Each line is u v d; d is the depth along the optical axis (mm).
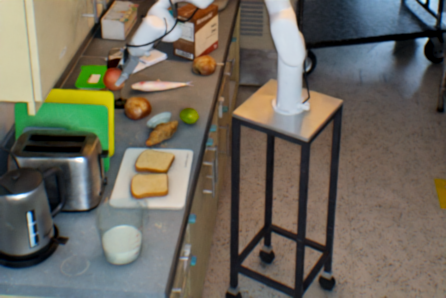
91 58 3256
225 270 3417
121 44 3380
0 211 2106
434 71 5129
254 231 3649
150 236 2255
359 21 5129
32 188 2100
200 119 2831
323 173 4071
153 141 2658
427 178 4055
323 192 3925
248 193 3906
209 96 2983
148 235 2259
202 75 3135
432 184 4010
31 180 2125
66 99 2546
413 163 4173
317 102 2964
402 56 5317
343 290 3326
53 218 2324
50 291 2087
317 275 3401
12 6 1770
